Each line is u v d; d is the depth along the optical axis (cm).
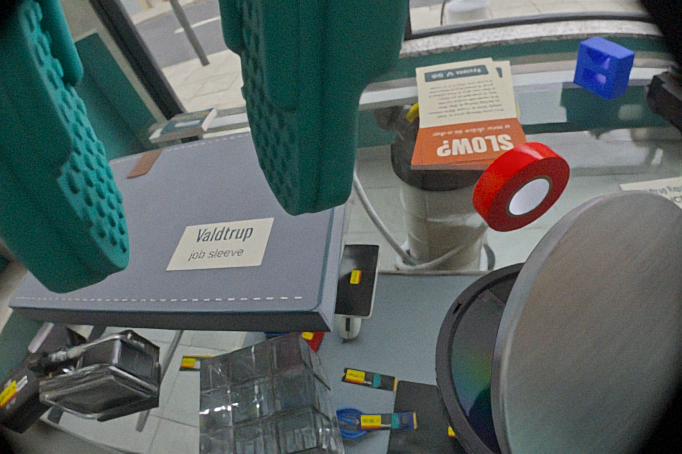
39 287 31.8
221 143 40.1
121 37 157.0
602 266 11.1
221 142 40.3
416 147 34.1
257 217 29.4
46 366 20.0
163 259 29.2
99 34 154.6
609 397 10.9
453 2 153.1
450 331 19.7
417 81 42.6
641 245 11.4
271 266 25.3
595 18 119.0
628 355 11.1
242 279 25.2
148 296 26.7
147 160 42.6
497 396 10.5
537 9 267.0
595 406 10.8
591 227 11.1
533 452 10.4
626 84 31.3
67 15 147.2
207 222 30.9
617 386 11.0
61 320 31.3
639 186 24.6
